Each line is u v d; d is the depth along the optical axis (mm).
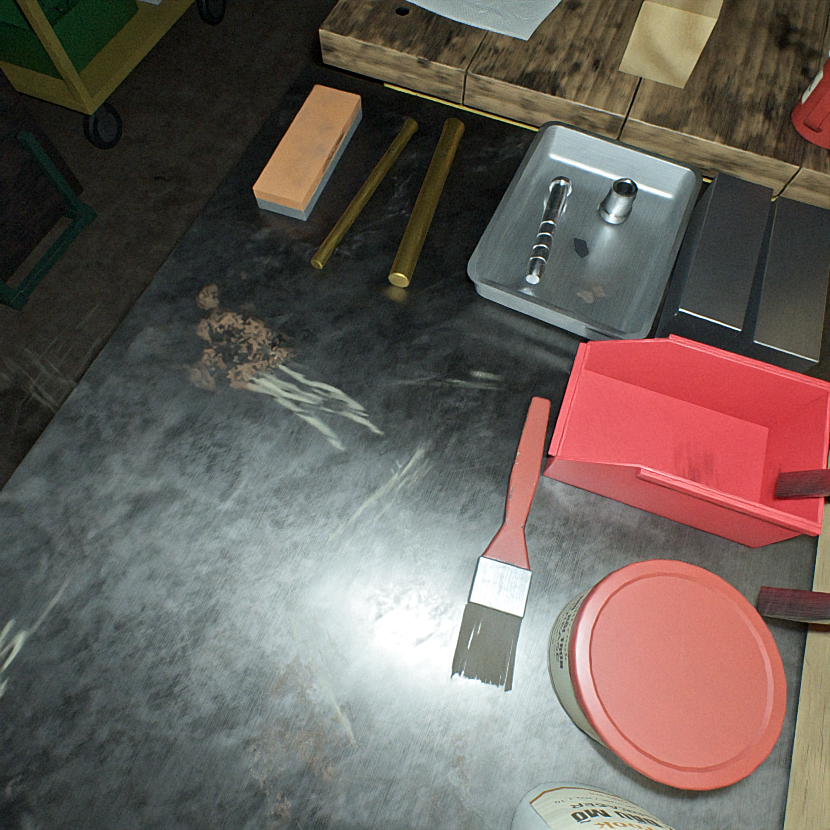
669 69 578
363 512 429
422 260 522
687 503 392
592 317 499
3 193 1322
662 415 460
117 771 361
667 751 292
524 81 590
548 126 544
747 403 437
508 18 628
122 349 481
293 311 499
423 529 424
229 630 395
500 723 375
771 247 471
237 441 450
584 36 620
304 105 565
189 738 369
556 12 635
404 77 630
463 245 530
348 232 534
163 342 484
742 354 453
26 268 1479
